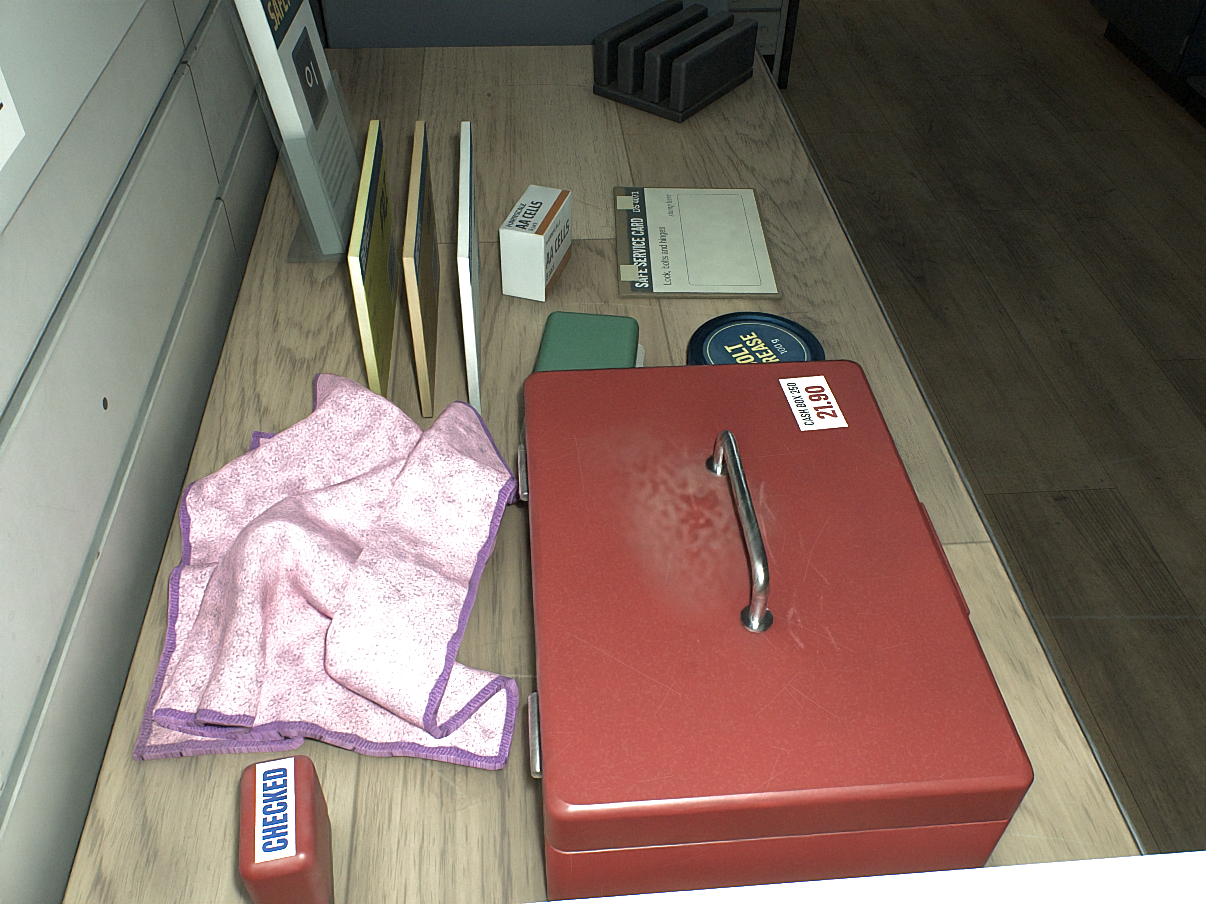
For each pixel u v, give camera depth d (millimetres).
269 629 506
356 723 481
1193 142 2877
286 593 512
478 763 472
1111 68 3231
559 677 408
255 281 756
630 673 410
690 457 501
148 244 601
